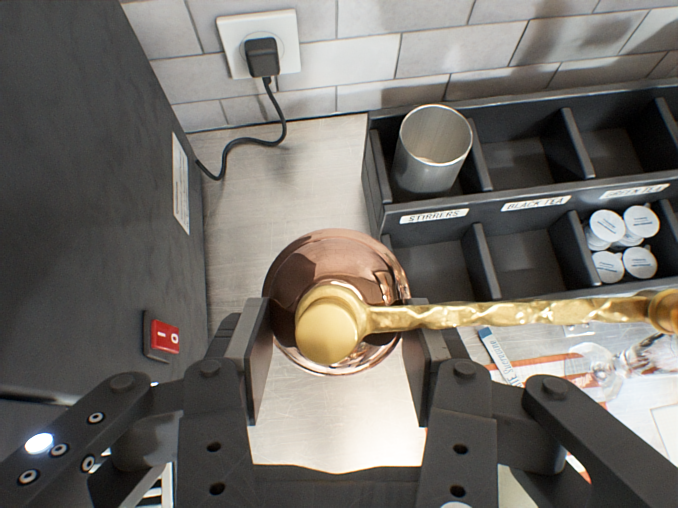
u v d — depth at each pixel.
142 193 0.369
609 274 0.520
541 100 0.489
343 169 0.614
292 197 0.600
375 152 0.485
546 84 0.645
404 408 0.507
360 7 0.484
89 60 0.299
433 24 0.518
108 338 0.278
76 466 0.082
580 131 0.556
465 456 0.075
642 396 0.509
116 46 0.351
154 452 0.102
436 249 0.560
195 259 0.511
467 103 0.486
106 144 0.310
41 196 0.225
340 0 0.475
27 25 0.230
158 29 0.475
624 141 0.556
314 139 0.631
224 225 0.587
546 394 0.097
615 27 0.556
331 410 0.507
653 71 0.648
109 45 0.337
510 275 0.548
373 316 0.122
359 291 0.133
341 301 0.118
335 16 0.496
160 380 0.355
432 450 0.076
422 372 0.115
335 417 0.504
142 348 0.328
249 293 0.555
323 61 0.548
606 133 0.560
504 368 0.513
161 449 0.102
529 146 0.554
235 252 0.574
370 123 0.488
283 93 0.594
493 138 0.546
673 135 0.491
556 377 0.103
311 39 0.517
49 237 0.228
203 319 0.512
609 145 0.554
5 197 0.197
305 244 0.148
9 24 0.215
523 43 0.564
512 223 0.533
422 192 0.487
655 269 0.521
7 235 0.196
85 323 0.252
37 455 0.081
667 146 0.499
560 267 0.546
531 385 0.100
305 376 0.520
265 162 0.619
